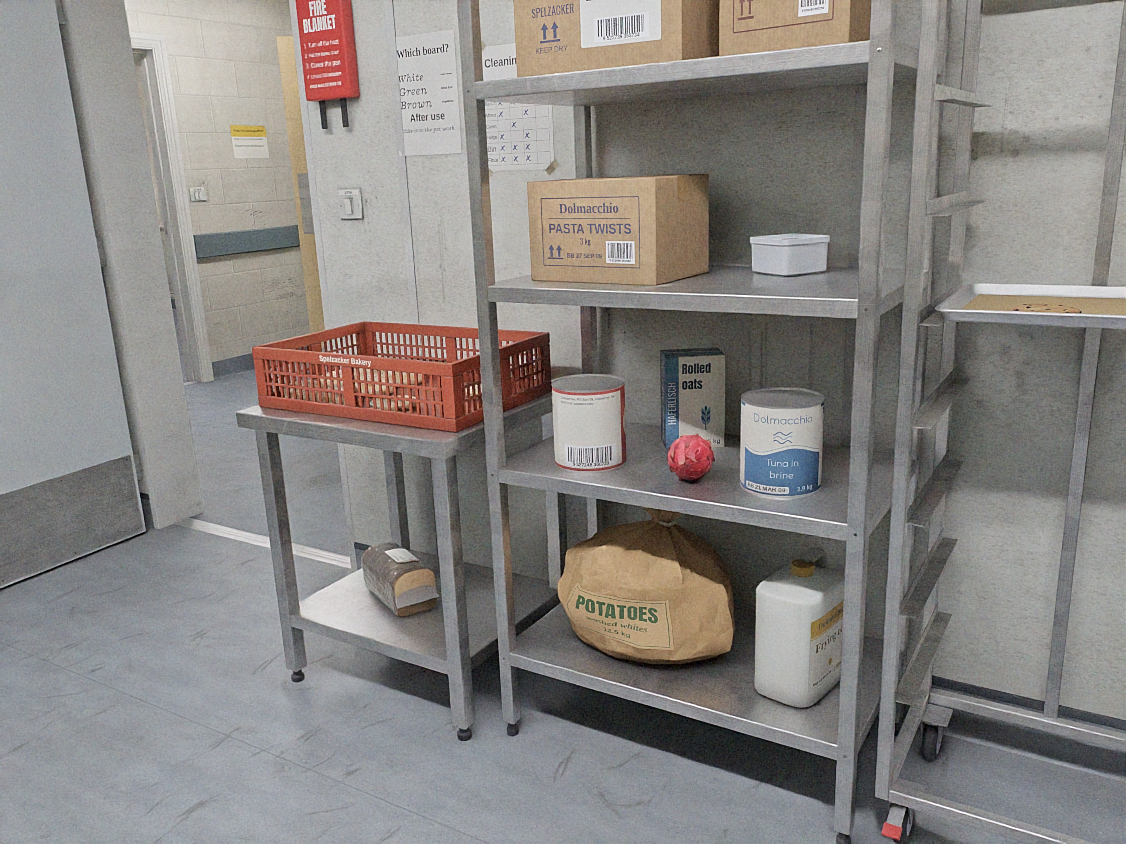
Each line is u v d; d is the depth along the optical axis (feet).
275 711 7.658
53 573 10.597
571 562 6.961
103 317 10.864
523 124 7.581
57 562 10.687
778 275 6.051
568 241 6.165
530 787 6.580
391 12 7.980
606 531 7.112
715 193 6.883
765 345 6.972
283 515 7.696
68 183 10.348
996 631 6.602
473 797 6.502
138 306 11.215
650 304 5.629
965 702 6.545
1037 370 6.047
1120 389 5.829
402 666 8.265
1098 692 6.345
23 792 6.782
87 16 10.324
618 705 7.526
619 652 6.654
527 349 7.222
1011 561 6.429
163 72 18.684
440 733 7.257
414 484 9.248
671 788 6.506
